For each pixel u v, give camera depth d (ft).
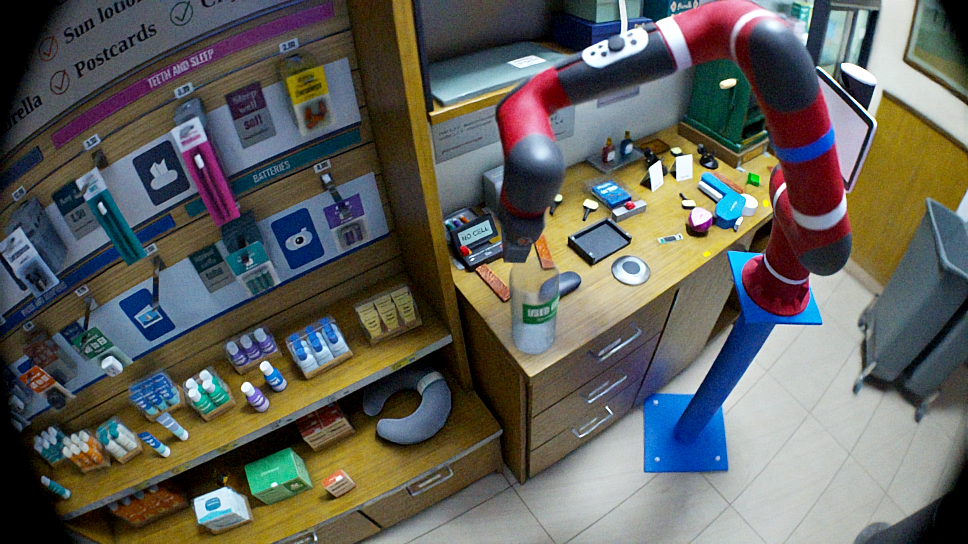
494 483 5.225
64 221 2.087
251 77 2.507
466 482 4.815
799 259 2.342
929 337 4.172
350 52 2.811
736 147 4.550
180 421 3.144
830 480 4.539
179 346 3.281
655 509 4.782
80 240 2.243
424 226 3.071
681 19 1.962
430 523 4.854
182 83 2.228
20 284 1.973
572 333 3.264
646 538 4.523
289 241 3.427
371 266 4.084
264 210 3.140
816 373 5.818
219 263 3.129
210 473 3.769
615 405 4.926
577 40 3.210
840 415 5.221
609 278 3.622
